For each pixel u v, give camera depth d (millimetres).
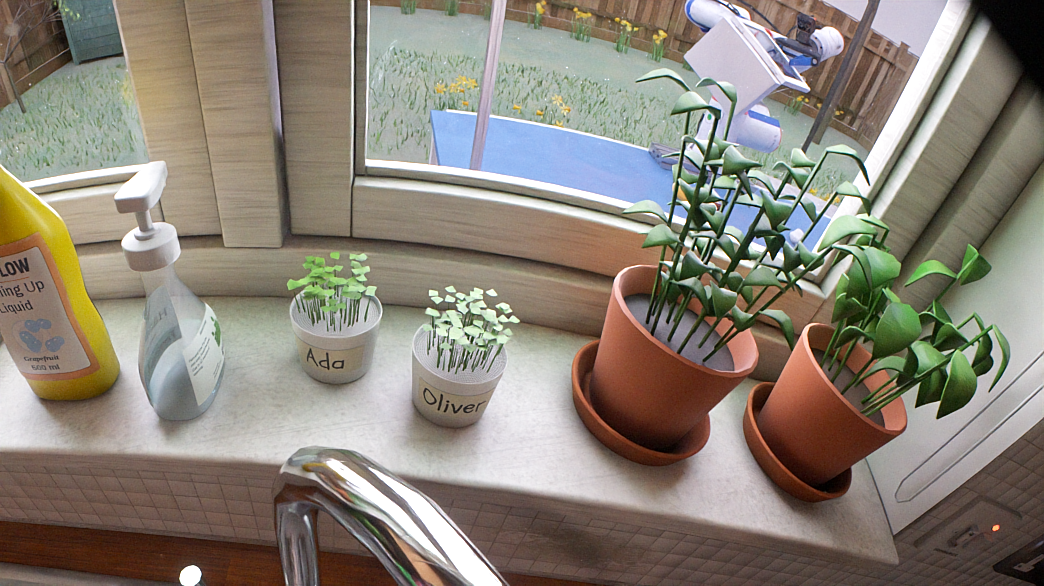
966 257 183
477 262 384
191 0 215
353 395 389
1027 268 148
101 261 416
